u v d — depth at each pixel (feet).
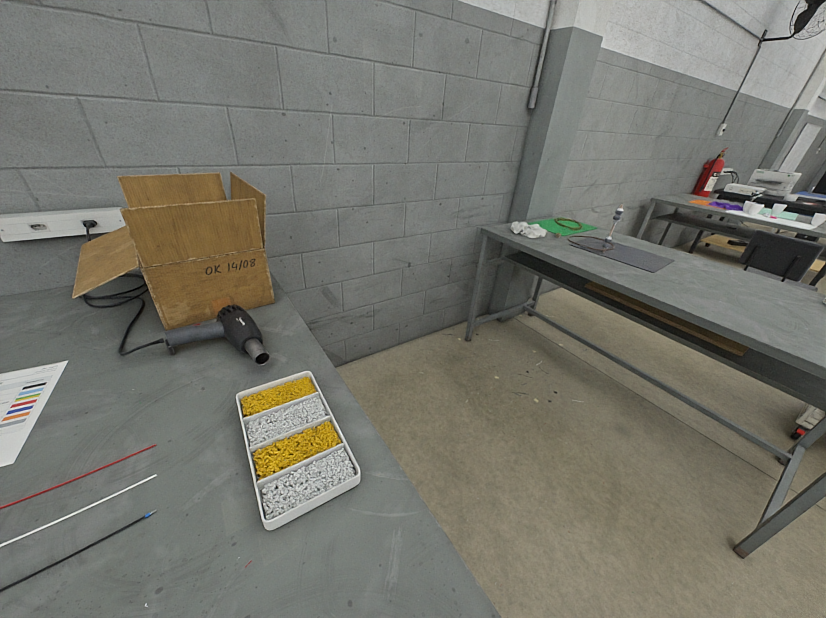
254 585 1.445
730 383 7.152
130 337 2.851
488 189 6.864
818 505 4.861
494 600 3.643
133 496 1.730
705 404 6.538
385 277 6.386
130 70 3.281
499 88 5.860
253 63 3.791
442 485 4.739
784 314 4.083
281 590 1.437
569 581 3.842
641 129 9.149
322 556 1.556
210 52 3.547
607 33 6.731
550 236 6.275
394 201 5.710
